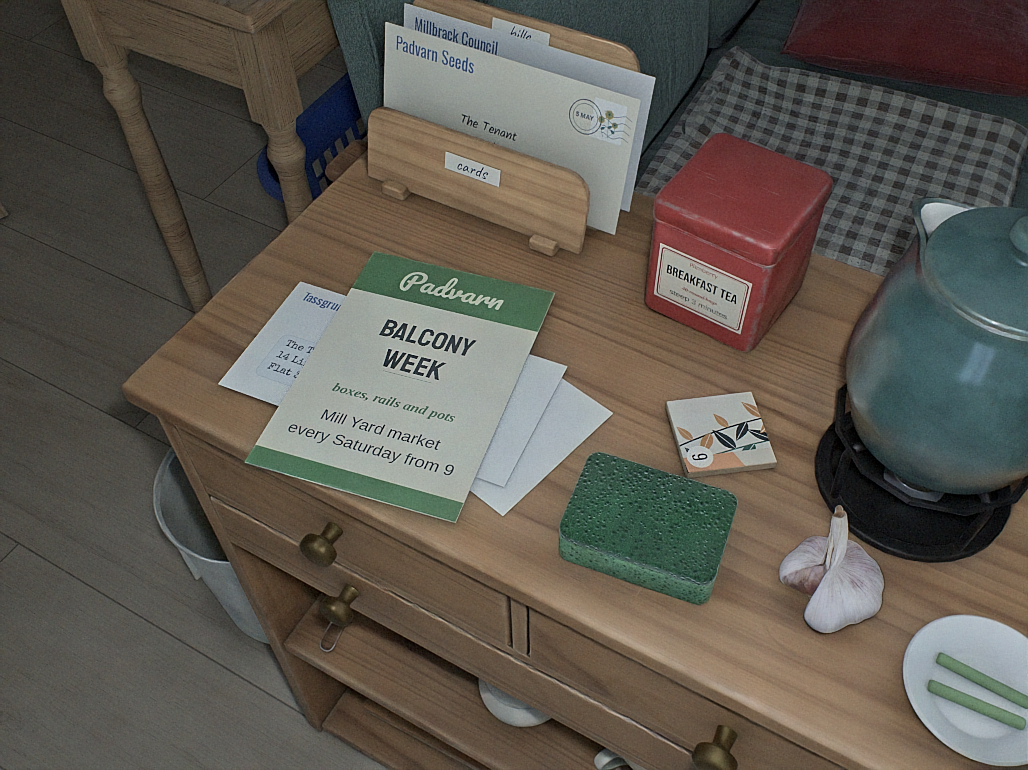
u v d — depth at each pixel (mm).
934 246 494
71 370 1685
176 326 1745
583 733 747
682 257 676
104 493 1526
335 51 2283
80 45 1226
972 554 594
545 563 602
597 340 716
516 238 786
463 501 625
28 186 1997
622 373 696
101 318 1761
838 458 639
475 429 661
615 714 684
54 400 1644
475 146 759
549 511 626
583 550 584
